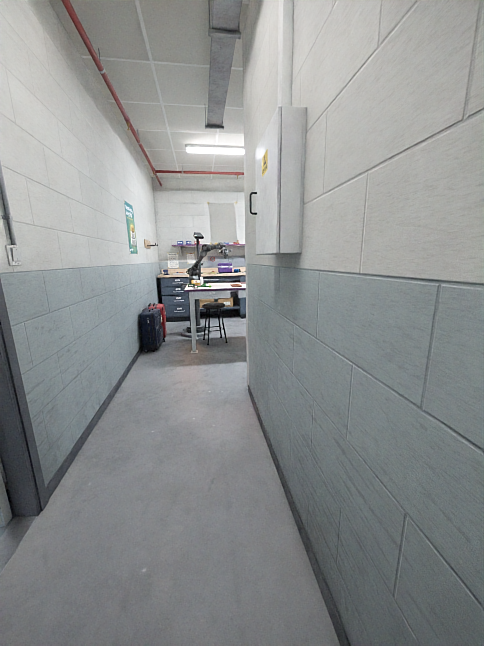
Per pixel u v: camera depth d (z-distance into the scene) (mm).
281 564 1064
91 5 1671
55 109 1649
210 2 1666
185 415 2095
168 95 2598
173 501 1351
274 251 1019
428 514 479
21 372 1225
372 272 601
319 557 988
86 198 2044
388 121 528
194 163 4448
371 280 606
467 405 397
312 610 924
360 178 627
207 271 5654
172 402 2290
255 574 1032
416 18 452
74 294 1774
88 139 2141
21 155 1303
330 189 770
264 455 1654
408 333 504
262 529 1203
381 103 545
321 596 961
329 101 751
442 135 415
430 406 463
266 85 1371
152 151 3926
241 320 5284
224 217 2177
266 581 1009
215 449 1714
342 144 696
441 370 438
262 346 1776
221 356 3350
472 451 393
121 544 1150
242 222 5559
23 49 1361
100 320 2201
